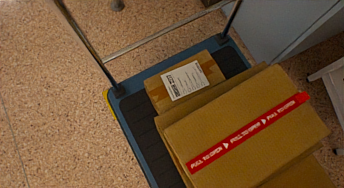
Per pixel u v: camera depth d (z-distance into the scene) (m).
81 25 1.255
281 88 0.586
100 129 1.098
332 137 1.097
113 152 1.069
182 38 1.238
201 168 0.529
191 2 1.302
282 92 0.583
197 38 1.239
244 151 0.542
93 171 1.045
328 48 1.229
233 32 1.251
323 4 0.709
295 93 0.582
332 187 0.690
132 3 1.297
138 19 1.268
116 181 1.034
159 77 0.811
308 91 1.161
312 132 0.556
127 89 0.946
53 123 1.104
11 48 1.213
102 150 1.071
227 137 0.549
